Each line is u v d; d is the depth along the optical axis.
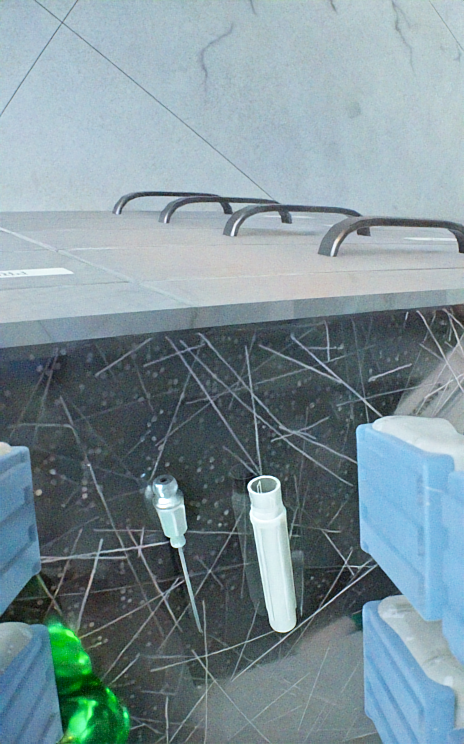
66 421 0.146
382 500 0.080
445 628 0.059
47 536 0.151
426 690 0.068
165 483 0.160
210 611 0.189
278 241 0.596
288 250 0.527
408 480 0.069
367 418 0.204
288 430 0.186
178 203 0.741
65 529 0.154
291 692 0.225
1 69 0.880
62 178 0.978
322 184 1.266
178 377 0.160
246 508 0.185
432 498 0.066
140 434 0.158
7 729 0.070
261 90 1.130
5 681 0.075
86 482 0.153
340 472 0.204
